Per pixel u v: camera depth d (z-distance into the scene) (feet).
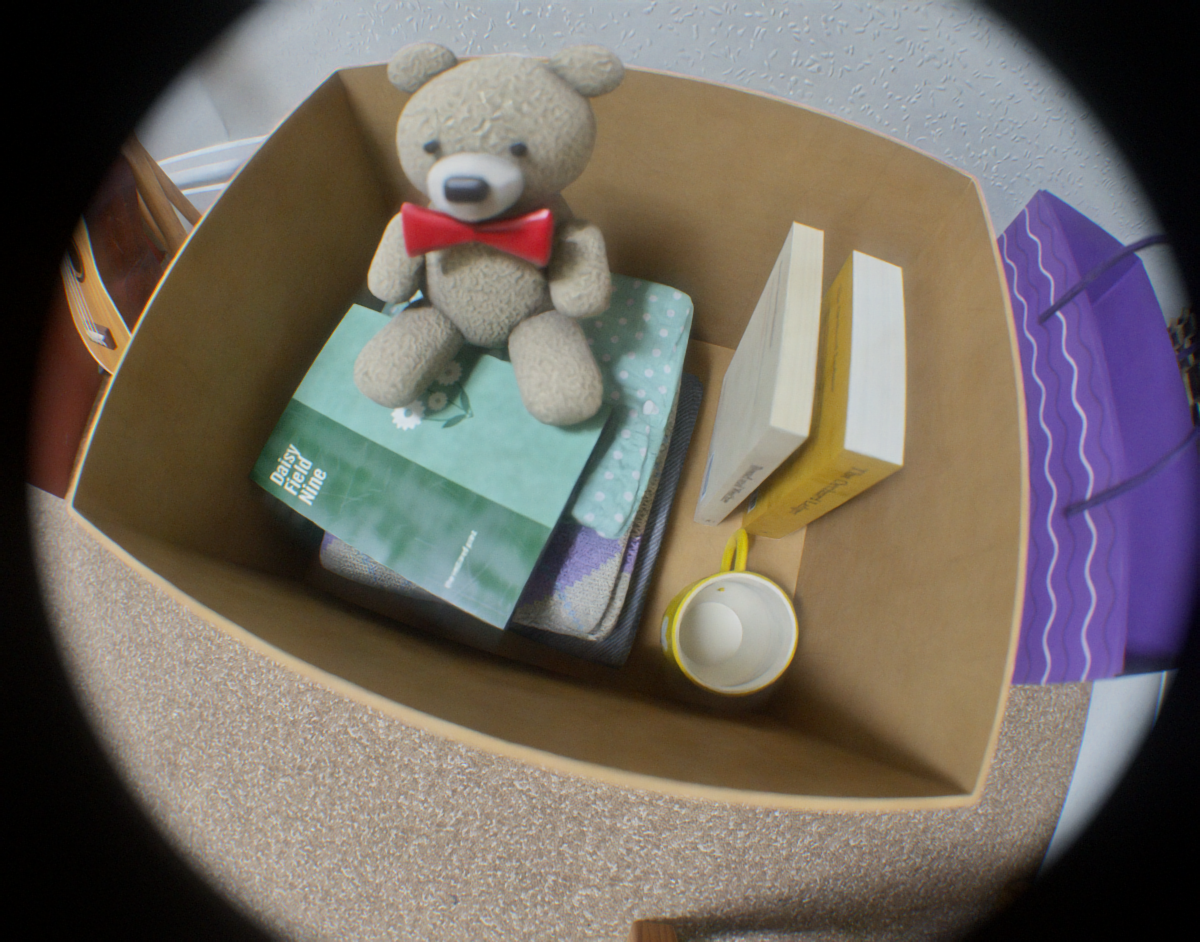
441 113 0.543
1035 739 1.204
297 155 0.798
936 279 0.870
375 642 0.774
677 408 1.336
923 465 0.825
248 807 1.064
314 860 1.036
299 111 0.733
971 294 0.727
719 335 1.505
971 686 0.517
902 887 1.061
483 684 0.738
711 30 0.790
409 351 0.832
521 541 0.909
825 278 1.144
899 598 0.790
